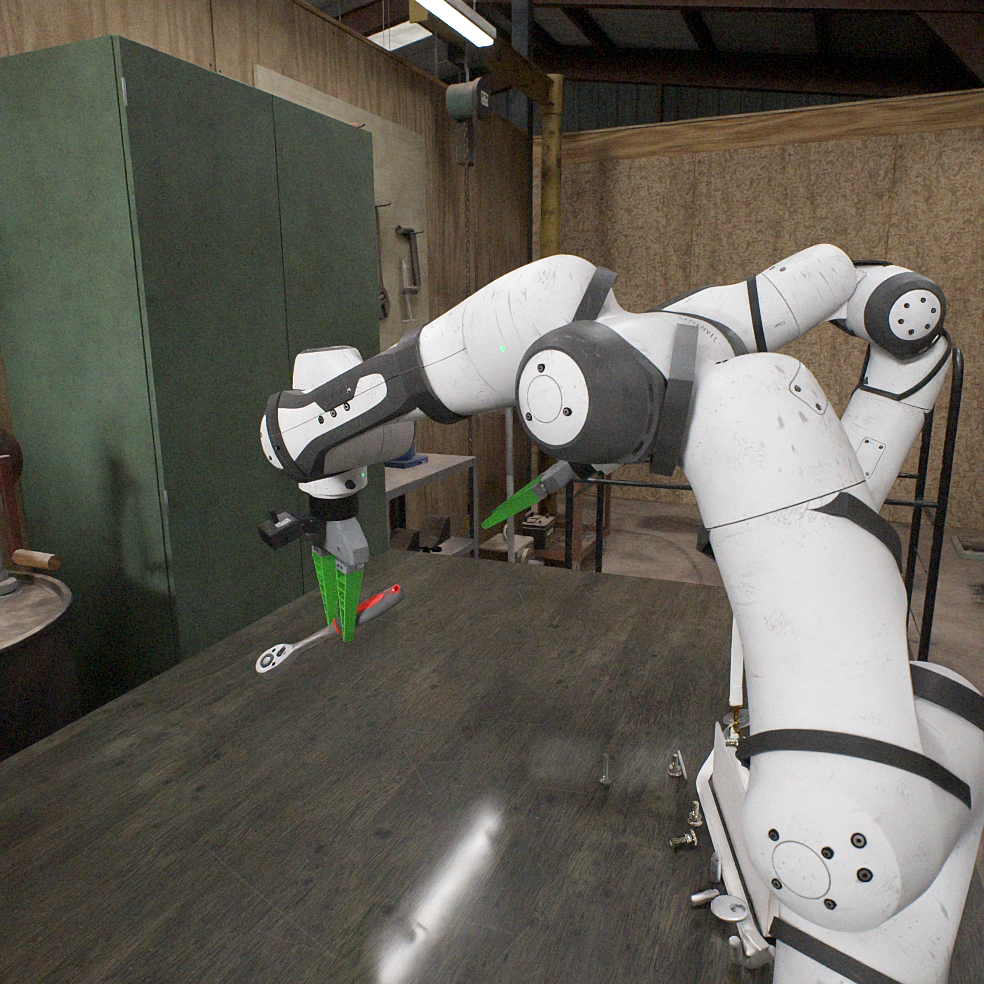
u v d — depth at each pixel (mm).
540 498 1268
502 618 1701
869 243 4979
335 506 985
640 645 1555
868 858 423
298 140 1976
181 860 947
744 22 10003
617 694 1354
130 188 1540
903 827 432
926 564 4375
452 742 1206
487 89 3416
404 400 713
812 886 437
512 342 646
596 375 525
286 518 978
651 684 1390
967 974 774
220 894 891
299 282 2026
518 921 847
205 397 1757
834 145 4946
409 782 1103
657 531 5092
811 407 505
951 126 4681
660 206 5446
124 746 1202
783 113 5025
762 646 512
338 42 2839
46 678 1307
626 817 1022
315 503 989
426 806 1048
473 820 1018
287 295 1987
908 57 10377
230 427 1838
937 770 460
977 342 4852
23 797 1075
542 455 4629
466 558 2128
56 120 1579
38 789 1093
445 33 3233
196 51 2241
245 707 1320
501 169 4238
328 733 1235
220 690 1381
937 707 522
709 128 5218
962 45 7409
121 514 1738
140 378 1631
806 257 1104
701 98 11498
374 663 1484
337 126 2119
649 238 5520
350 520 996
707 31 10496
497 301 652
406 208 3330
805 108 4953
